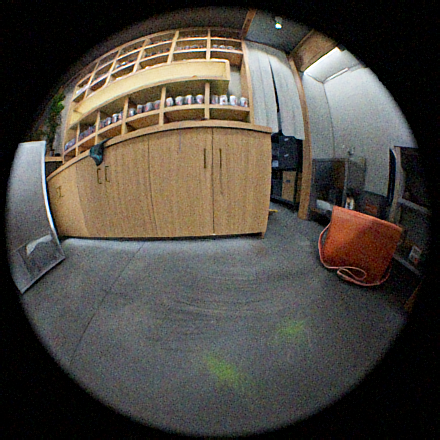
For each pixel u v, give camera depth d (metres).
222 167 0.624
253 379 0.126
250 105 0.672
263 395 0.079
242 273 0.514
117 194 0.602
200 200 0.675
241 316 0.318
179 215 0.692
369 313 0.141
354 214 0.336
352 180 0.599
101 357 0.099
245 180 0.658
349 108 0.438
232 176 0.645
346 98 0.393
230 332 0.267
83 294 0.270
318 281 0.396
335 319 0.209
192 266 0.563
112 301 0.303
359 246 0.319
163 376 0.124
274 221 1.139
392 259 0.271
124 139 0.482
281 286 0.418
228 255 0.649
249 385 0.112
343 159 0.578
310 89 0.624
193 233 0.739
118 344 0.165
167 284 0.443
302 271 0.477
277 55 0.455
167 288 0.423
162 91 0.559
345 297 0.268
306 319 0.257
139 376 0.102
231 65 0.609
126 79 0.406
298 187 1.344
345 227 0.379
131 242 0.753
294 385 0.079
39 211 0.207
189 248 0.716
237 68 0.631
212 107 0.667
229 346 0.224
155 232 0.713
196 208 0.688
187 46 0.348
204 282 0.468
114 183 0.576
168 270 0.526
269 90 0.695
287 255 0.613
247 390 0.100
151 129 0.491
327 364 0.091
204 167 0.588
